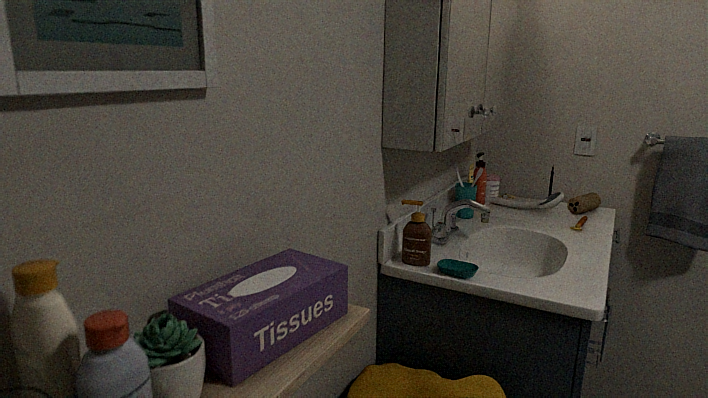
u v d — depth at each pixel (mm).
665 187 1661
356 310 780
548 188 1922
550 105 1852
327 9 924
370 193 1195
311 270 729
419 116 1149
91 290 571
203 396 574
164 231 654
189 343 549
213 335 593
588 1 1720
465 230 1548
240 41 732
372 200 1210
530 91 1875
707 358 1793
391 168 1286
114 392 438
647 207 1776
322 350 669
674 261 1774
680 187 1626
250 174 792
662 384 1885
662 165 1648
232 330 574
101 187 565
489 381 1078
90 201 555
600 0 1703
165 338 533
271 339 633
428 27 1093
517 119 1920
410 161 1398
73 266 548
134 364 456
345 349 1188
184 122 659
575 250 1389
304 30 869
